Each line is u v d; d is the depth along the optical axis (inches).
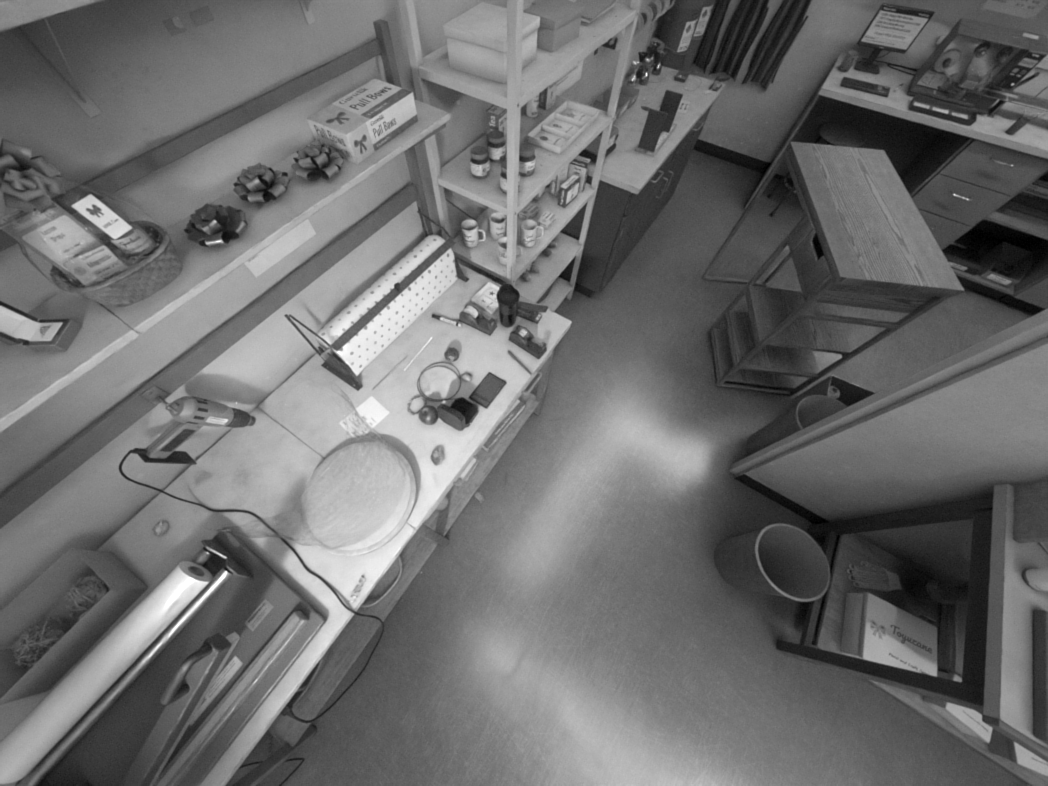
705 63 122.07
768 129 125.80
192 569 36.60
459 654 66.31
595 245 90.31
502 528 76.51
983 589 43.65
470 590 71.10
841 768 59.82
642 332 100.87
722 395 91.96
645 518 77.81
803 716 62.85
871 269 58.98
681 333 100.88
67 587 38.88
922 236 62.83
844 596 65.24
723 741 61.20
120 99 26.76
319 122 34.93
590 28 48.49
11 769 28.64
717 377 92.73
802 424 79.61
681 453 84.68
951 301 107.63
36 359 25.41
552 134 60.26
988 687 37.33
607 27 48.71
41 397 24.38
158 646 34.28
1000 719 35.35
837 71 98.31
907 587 65.84
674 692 64.15
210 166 33.19
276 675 35.28
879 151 74.74
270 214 32.82
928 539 62.36
